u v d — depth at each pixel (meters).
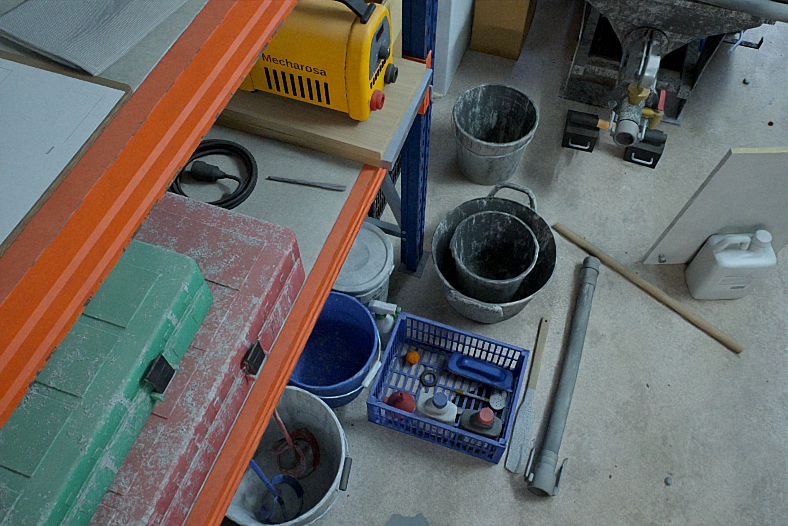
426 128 1.656
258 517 1.762
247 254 1.011
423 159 1.727
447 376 1.983
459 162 2.391
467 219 2.015
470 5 2.605
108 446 0.782
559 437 1.836
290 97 1.285
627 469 1.836
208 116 0.621
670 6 2.051
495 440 1.761
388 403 1.924
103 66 0.552
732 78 2.696
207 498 0.948
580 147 2.426
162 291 0.853
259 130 1.317
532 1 2.606
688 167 2.437
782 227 1.984
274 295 1.013
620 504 1.785
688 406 1.935
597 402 1.942
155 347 0.828
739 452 1.861
